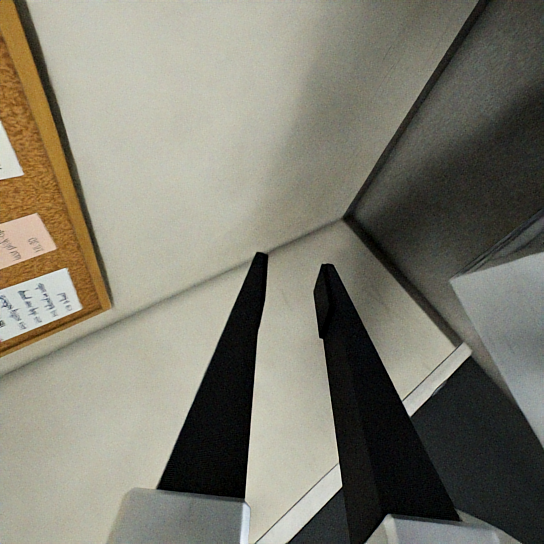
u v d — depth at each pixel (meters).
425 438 1.185
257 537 0.908
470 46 1.005
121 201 0.708
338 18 0.669
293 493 0.983
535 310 0.467
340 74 0.803
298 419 1.094
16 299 0.729
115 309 1.036
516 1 0.895
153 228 0.842
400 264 1.532
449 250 1.317
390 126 1.171
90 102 0.513
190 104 0.622
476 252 1.236
